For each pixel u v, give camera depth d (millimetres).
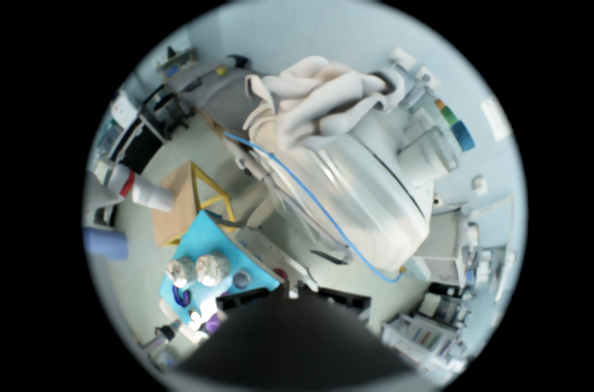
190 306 181
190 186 393
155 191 246
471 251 327
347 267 1082
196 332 135
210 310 194
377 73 87
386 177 119
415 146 101
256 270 237
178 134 981
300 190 273
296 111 74
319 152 132
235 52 408
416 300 1168
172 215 356
